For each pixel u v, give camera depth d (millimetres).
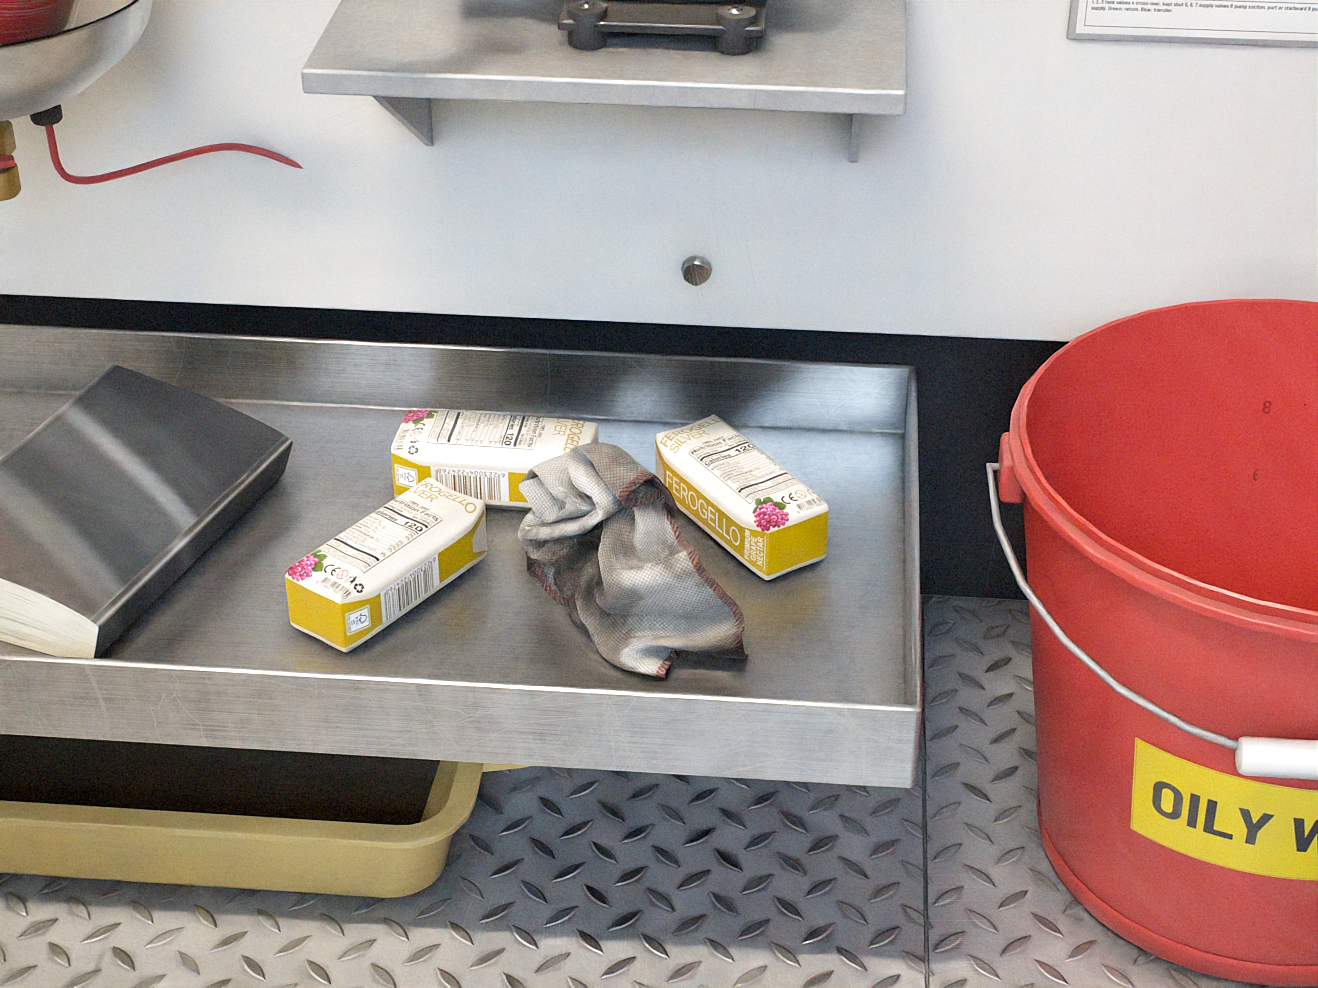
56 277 1212
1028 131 1114
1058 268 1154
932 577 1320
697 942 1085
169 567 1066
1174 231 1137
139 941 1085
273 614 1069
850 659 1040
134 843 1092
